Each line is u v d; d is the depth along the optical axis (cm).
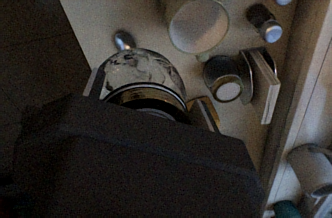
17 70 160.7
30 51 152.6
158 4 49.2
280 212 89.8
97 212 7.9
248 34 56.3
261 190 12.7
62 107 10.9
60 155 9.5
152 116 12.5
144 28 52.4
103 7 48.4
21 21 139.4
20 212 214.7
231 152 12.5
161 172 10.2
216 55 59.3
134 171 9.7
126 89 17.2
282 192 87.3
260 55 57.4
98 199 8.3
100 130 10.4
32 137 10.2
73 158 9.2
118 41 53.2
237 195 10.7
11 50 150.7
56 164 9.2
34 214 7.7
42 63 159.3
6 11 134.8
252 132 82.2
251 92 56.9
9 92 172.0
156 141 11.2
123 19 50.5
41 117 11.0
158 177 9.9
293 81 60.6
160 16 51.0
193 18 51.5
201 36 46.7
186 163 11.1
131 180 9.3
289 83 62.7
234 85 54.5
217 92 55.4
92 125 10.5
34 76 165.4
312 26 49.0
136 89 17.0
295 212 88.4
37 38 147.4
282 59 62.4
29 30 143.5
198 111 18.4
